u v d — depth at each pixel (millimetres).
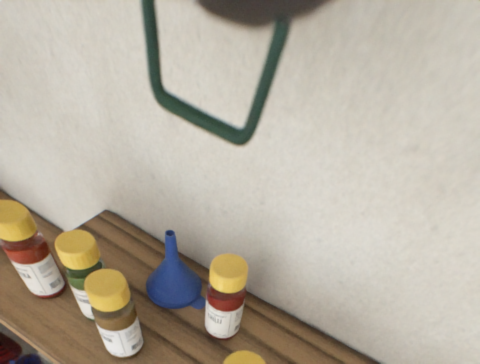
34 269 380
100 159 463
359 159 273
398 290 323
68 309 416
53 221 680
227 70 295
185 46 308
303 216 330
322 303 389
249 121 188
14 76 474
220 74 300
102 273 309
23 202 705
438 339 335
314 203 315
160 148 385
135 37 333
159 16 311
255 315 425
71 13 367
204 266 476
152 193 442
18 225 341
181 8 298
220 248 431
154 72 209
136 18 325
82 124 443
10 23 428
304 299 402
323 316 402
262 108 185
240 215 376
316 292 383
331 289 368
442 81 235
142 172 428
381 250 307
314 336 410
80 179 523
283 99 280
